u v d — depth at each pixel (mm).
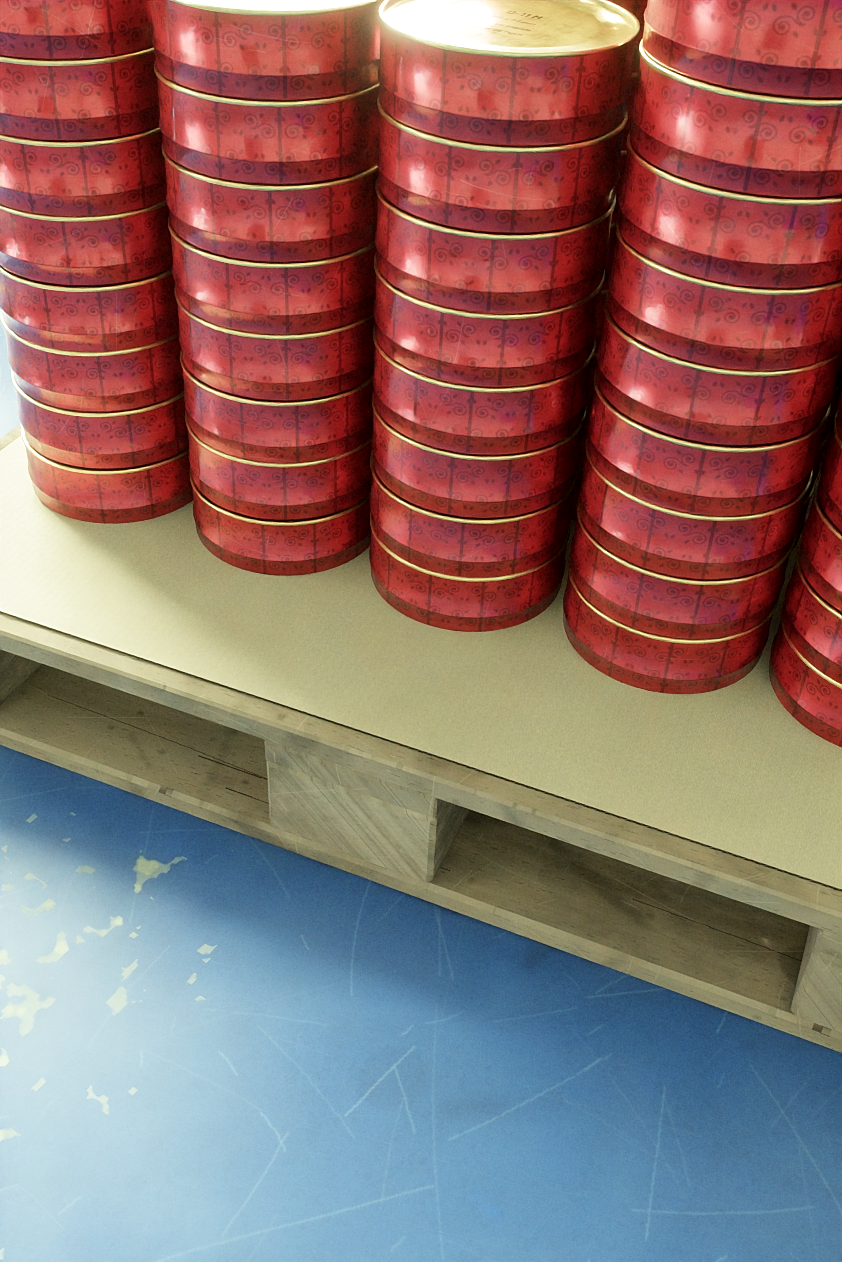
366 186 933
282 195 902
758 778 947
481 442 948
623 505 933
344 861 1039
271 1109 887
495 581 1033
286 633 1054
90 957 977
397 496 1012
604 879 1028
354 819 1003
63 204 976
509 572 1030
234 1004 950
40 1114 877
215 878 1040
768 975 963
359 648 1043
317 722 978
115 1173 847
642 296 841
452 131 813
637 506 924
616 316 877
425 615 1063
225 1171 851
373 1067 915
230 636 1048
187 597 1085
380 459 1016
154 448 1130
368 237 960
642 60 791
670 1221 838
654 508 914
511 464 963
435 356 913
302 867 1053
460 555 1013
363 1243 818
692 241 795
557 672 1030
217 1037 928
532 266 864
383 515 1039
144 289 1038
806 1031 937
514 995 966
